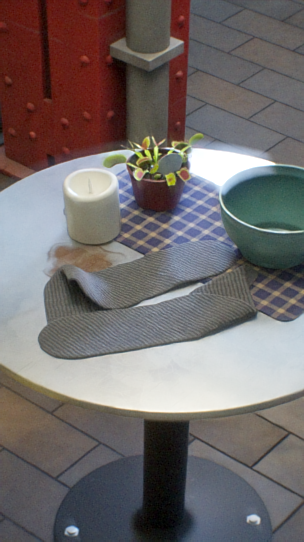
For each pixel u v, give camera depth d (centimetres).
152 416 158.2
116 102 282.4
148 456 209.0
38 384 161.1
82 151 291.4
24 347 166.1
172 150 187.4
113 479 235.8
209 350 166.1
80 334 167.3
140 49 266.3
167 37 266.6
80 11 263.5
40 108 291.8
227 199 178.7
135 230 184.6
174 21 283.5
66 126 289.1
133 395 159.7
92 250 181.4
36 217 187.1
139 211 188.1
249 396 159.8
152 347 166.4
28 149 304.4
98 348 165.5
